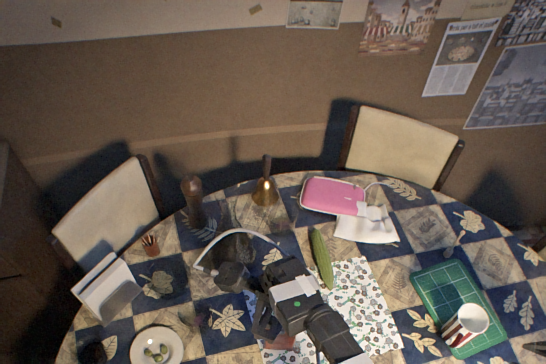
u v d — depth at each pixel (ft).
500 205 6.078
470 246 3.494
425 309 3.249
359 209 3.455
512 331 3.218
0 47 2.875
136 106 3.558
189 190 2.956
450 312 3.239
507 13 3.258
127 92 3.403
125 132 3.812
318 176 3.553
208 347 3.065
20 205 3.737
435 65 3.607
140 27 2.910
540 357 3.148
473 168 5.153
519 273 3.423
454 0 3.090
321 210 3.478
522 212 6.351
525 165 5.210
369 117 3.368
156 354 3.011
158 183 4.594
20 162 3.811
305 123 4.109
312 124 4.135
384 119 3.349
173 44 3.076
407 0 3.031
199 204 3.159
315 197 3.467
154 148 4.085
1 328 4.594
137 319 3.122
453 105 4.101
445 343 3.153
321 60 3.423
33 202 4.033
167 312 3.151
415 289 3.301
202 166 4.471
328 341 1.615
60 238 2.822
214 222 3.459
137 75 3.269
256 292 2.101
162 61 3.194
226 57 3.261
